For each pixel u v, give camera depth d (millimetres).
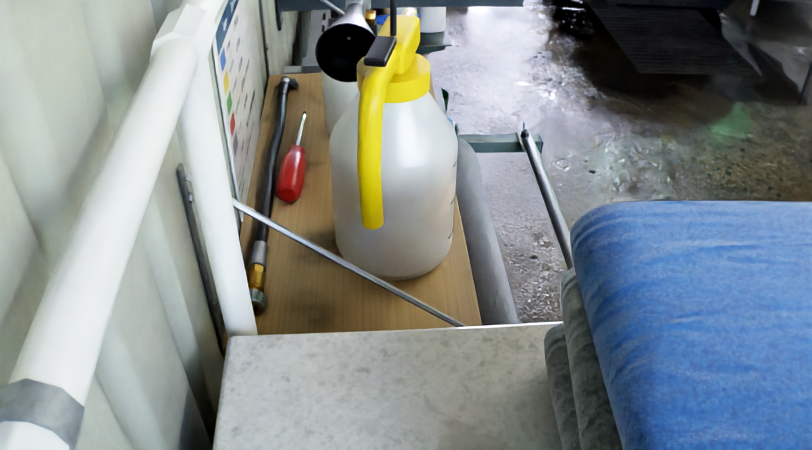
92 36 368
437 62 4729
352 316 672
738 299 331
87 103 339
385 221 652
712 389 288
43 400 185
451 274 717
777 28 5448
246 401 465
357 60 742
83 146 334
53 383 192
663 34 5204
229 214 465
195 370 567
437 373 485
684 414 279
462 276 715
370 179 567
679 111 4282
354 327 662
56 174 303
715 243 364
